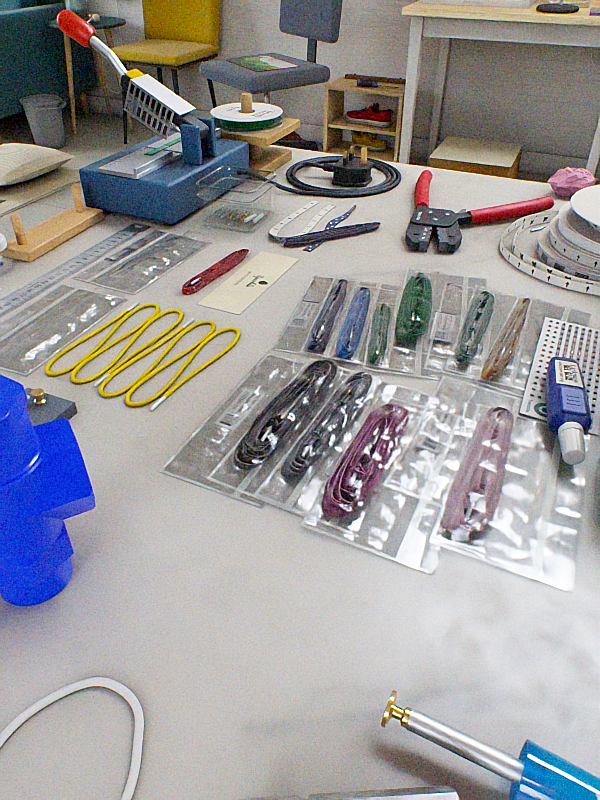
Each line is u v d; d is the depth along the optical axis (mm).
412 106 2740
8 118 4028
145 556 379
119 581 365
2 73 3390
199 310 609
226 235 747
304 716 304
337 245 726
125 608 351
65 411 473
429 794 250
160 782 282
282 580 365
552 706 309
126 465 440
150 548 383
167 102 766
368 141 3345
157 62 3249
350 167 863
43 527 323
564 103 3020
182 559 377
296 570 371
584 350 545
